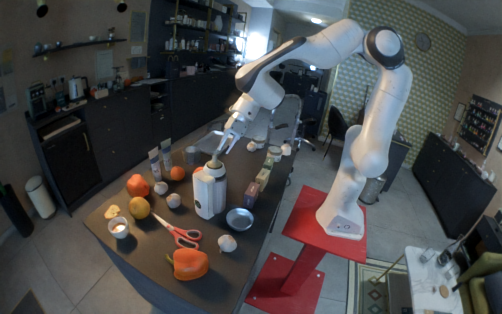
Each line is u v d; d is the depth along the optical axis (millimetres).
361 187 600
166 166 750
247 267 460
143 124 1906
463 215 1324
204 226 556
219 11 2656
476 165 1464
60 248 917
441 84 2105
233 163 880
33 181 917
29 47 619
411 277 765
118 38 1539
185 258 382
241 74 540
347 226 665
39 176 1001
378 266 1276
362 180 602
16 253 617
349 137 604
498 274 431
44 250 821
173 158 845
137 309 810
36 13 476
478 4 619
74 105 1090
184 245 485
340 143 3276
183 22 2241
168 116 2301
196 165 825
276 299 1038
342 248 621
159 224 528
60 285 688
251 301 1011
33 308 405
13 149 749
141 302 858
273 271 1220
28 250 723
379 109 469
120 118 1573
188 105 2614
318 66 504
